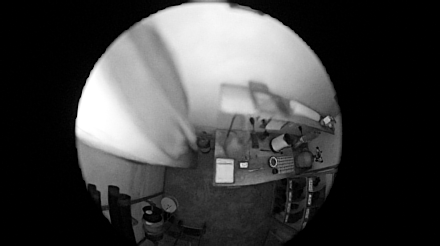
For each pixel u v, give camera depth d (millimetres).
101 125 78
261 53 189
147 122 176
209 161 1425
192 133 434
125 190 435
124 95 100
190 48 212
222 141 756
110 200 188
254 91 301
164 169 1321
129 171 560
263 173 624
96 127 65
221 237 724
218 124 762
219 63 276
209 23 113
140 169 736
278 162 648
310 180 384
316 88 176
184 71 318
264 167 649
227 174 643
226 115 629
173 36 151
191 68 305
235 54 226
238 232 754
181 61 267
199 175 1319
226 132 820
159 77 152
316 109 302
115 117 116
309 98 267
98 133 71
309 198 288
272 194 1048
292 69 186
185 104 351
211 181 1270
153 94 146
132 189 533
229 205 1058
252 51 194
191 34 154
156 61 113
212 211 1018
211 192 1183
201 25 120
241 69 287
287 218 425
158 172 1122
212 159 1440
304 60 107
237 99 320
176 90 300
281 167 613
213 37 168
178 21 93
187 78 357
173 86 284
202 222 910
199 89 425
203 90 431
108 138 99
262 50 175
